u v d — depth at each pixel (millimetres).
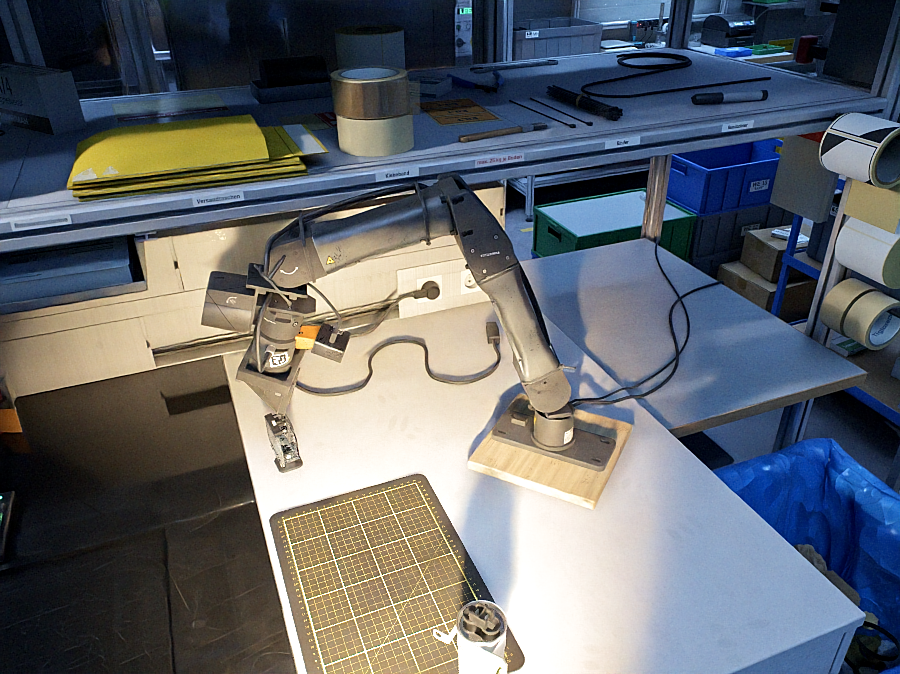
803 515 1578
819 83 1342
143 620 914
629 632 873
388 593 925
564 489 1062
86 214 840
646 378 1356
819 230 2788
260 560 979
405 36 1620
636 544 992
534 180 4575
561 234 3127
